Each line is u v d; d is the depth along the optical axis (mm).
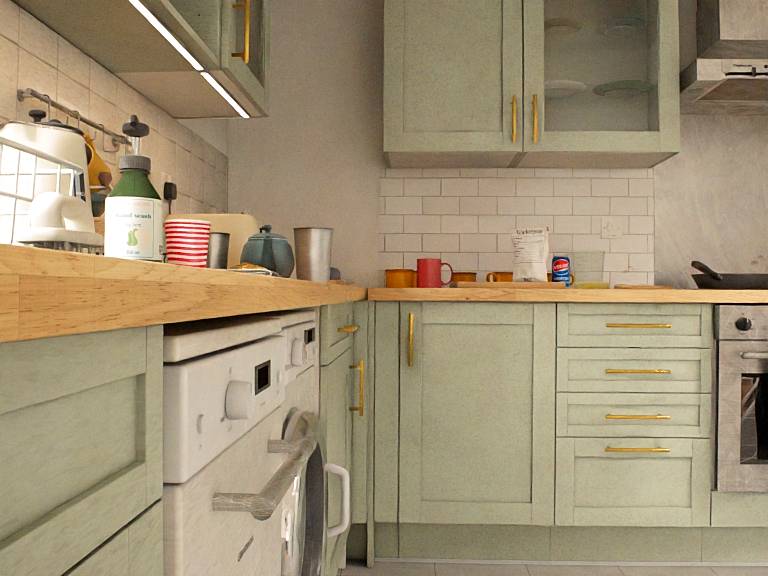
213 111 2175
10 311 283
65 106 1543
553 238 2827
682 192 2802
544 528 2316
